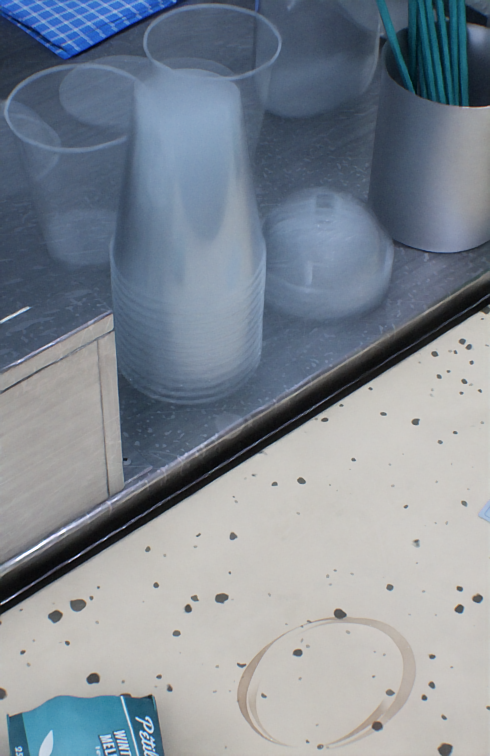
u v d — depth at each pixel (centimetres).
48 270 94.3
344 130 105.9
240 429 85.5
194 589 79.2
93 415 74.8
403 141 90.9
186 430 84.8
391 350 92.7
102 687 74.6
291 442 86.9
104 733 68.8
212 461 85.6
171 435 84.5
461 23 92.9
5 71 110.4
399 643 77.0
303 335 90.6
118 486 80.8
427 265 95.5
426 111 88.0
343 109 107.8
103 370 73.0
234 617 77.9
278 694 74.6
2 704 73.6
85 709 69.4
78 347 70.4
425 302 93.0
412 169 91.8
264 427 87.4
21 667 75.3
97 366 72.4
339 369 89.4
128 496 81.5
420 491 84.5
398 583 79.8
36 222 97.7
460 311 96.2
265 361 88.9
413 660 76.2
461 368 91.6
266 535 81.9
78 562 82.2
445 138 88.9
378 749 72.3
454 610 78.5
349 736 72.9
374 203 97.4
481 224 95.2
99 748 67.9
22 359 68.1
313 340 90.3
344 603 78.7
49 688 74.4
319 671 75.6
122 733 69.0
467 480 85.1
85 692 74.3
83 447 76.0
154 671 75.4
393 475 85.3
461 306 95.9
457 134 88.5
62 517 78.8
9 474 72.9
